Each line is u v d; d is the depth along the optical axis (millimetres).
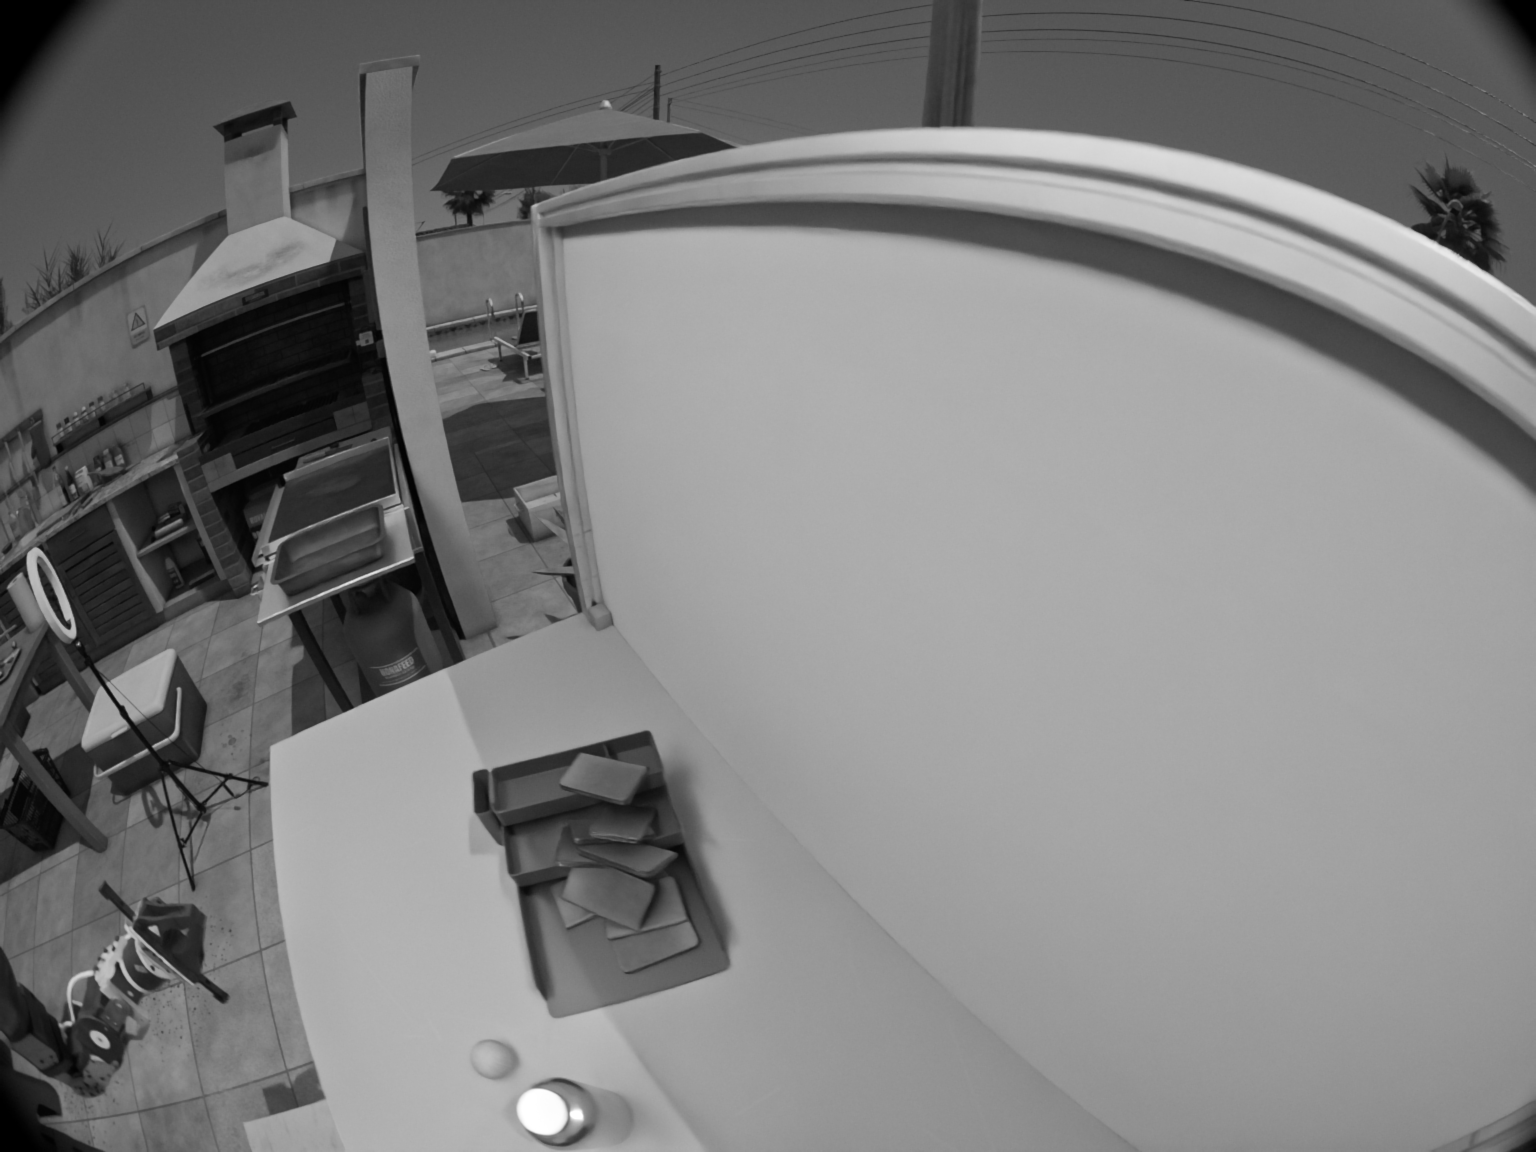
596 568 1045
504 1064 421
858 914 653
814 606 506
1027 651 333
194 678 1639
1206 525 216
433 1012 469
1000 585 334
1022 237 233
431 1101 376
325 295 2189
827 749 580
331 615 2120
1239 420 186
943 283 283
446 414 4507
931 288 290
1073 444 261
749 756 762
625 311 599
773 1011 543
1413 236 71
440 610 1482
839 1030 526
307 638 1198
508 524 2852
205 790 1238
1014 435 288
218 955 818
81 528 1244
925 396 327
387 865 617
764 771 740
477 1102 393
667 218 465
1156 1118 321
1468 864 105
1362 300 100
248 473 1942
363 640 1424
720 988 563
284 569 974
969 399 303
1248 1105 228
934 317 298
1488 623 100
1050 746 340
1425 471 117
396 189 1090
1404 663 142
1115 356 224
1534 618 77
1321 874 190
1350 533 156
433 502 1725
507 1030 477
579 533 990
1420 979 119
